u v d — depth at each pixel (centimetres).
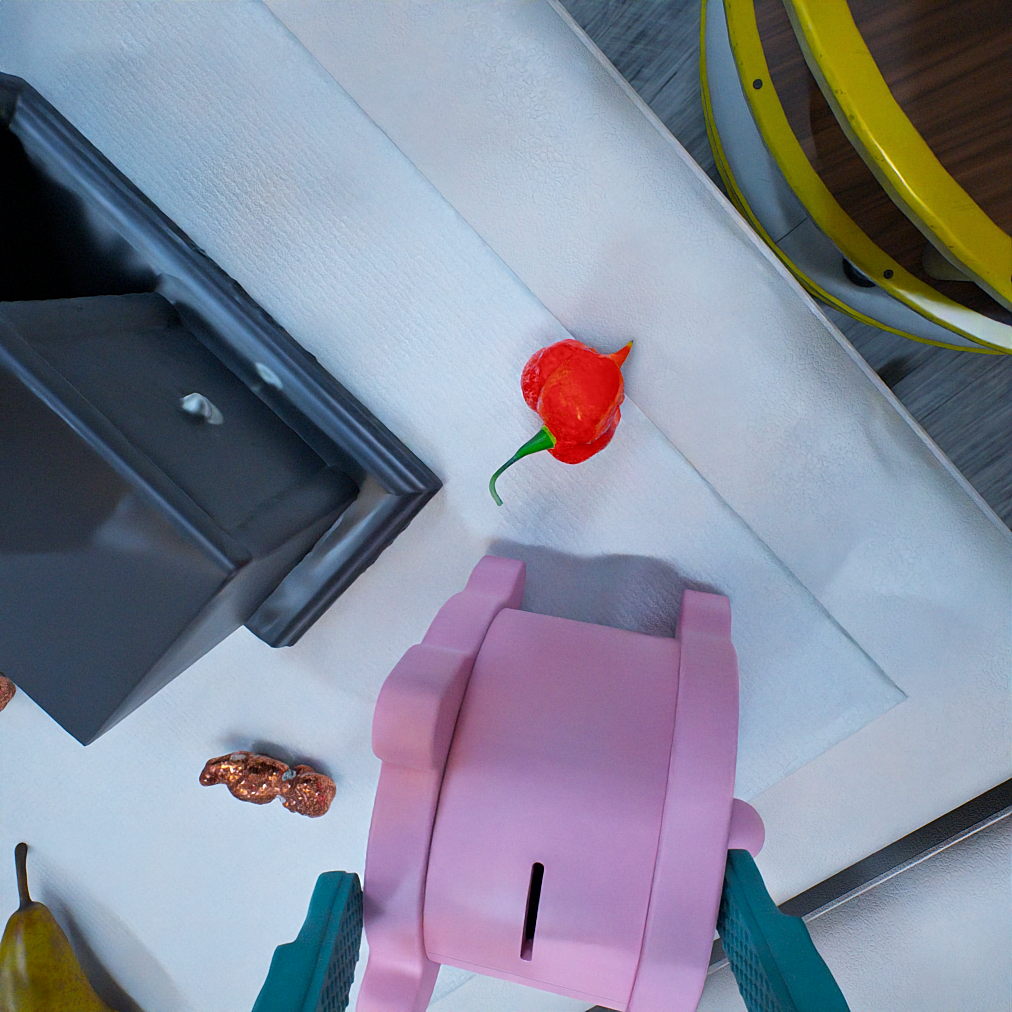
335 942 21.5
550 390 27.7
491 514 33.8
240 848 41.4
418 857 23.5
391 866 23.7
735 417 30.8
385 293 32.3
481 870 23.5
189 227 33.2
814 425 30.3
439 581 35.1
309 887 41.1
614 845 22.9
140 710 40.4
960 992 35.1
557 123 29.4
